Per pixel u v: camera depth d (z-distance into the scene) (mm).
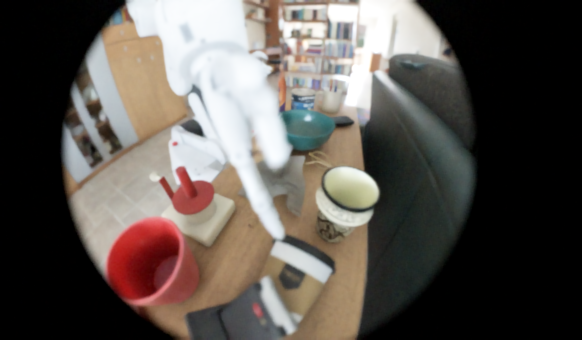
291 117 523
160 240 201
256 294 119
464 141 175
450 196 124
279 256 170
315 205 309
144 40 1376
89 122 1082
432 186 167
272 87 3518
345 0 2090
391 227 307
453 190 123
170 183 1200
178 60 138
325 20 2403
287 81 3342
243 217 291
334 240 236
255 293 120
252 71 86
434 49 1865
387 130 414
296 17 2555
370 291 353
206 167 779
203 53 139
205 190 253
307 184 355
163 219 183
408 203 238
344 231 210
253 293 120
